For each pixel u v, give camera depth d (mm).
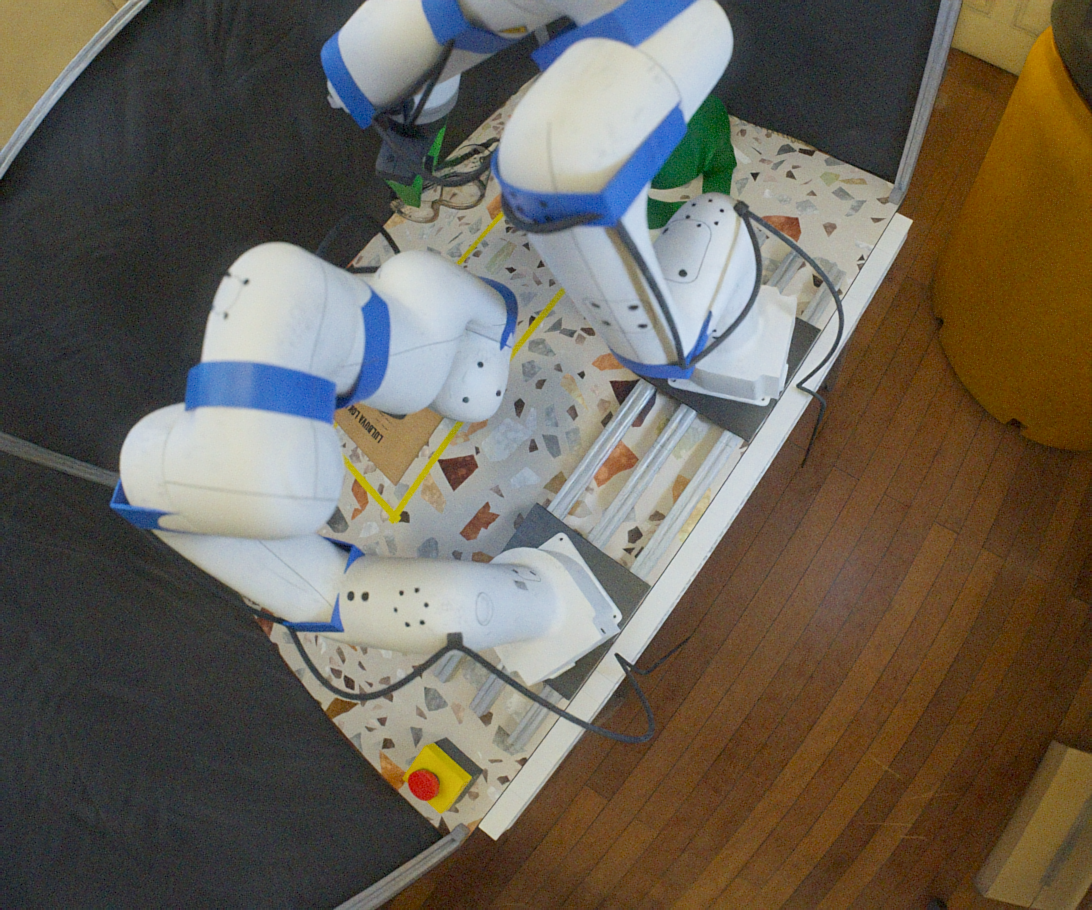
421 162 452
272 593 287
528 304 781
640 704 1298
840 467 1523
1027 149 954
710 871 1078
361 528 661
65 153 327
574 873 1084
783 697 1281
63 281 385
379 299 293
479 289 395
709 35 267
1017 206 1042
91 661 281
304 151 666
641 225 277
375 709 556
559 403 714
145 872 149
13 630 203
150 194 466
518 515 657
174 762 282
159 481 183
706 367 608
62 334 403
